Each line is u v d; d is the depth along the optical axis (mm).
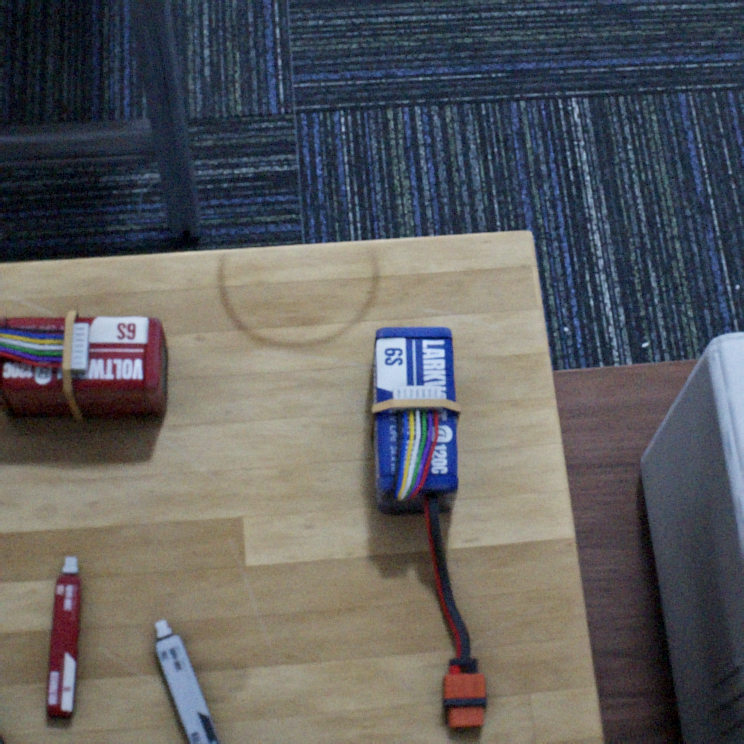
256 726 599
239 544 633
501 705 614
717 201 1720
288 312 682
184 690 596
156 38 1290
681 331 1643
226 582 625
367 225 1661
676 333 1642
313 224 1655
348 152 1699
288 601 624
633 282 1664
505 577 638
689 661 809
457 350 682
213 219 1645
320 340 677
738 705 720
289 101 1720
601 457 919
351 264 696
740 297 1669
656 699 856
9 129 1428
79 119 1683
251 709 602
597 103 1761
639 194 1713
